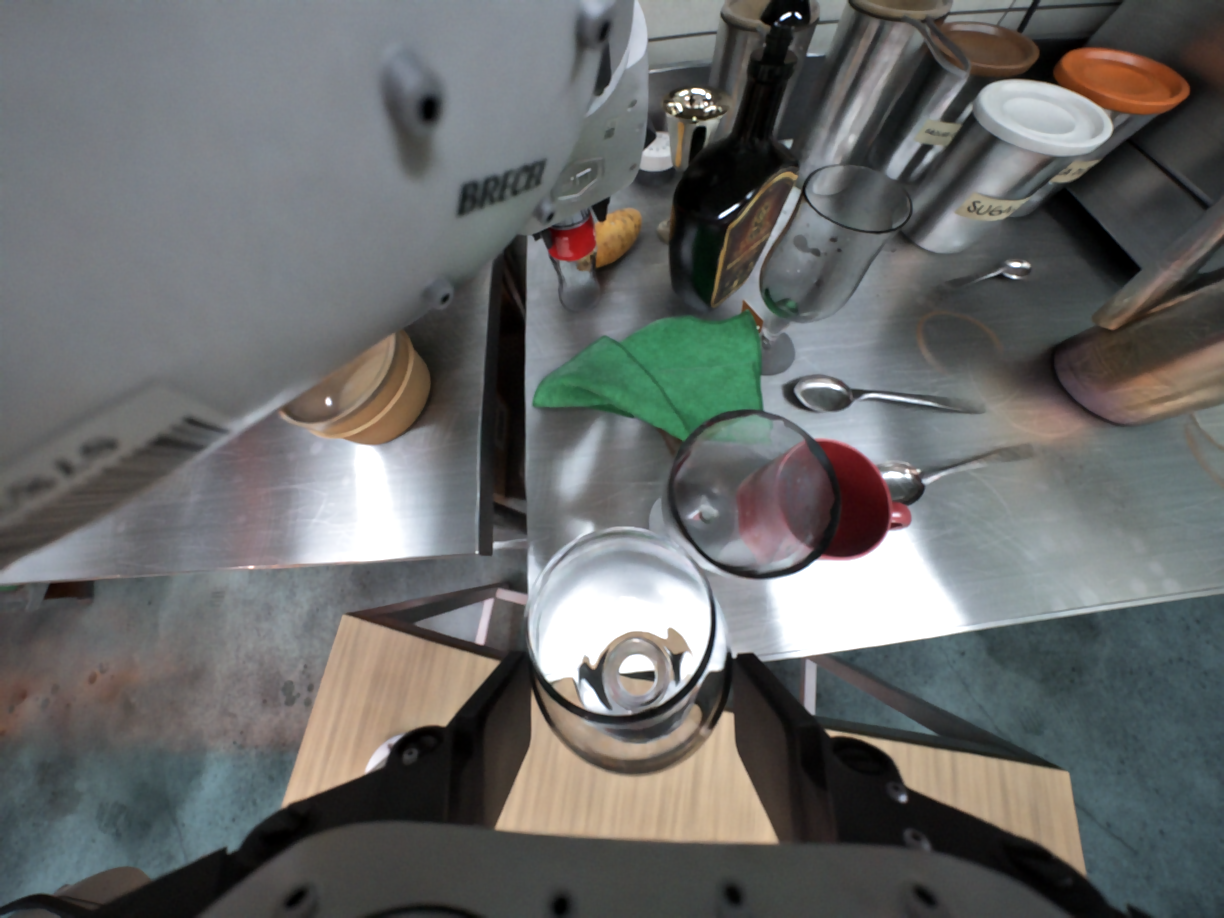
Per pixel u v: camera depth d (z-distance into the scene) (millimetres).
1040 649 906
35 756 1018
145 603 1183
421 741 62
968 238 340
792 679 950
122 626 1159
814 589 261
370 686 421
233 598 1164
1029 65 290
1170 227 297
